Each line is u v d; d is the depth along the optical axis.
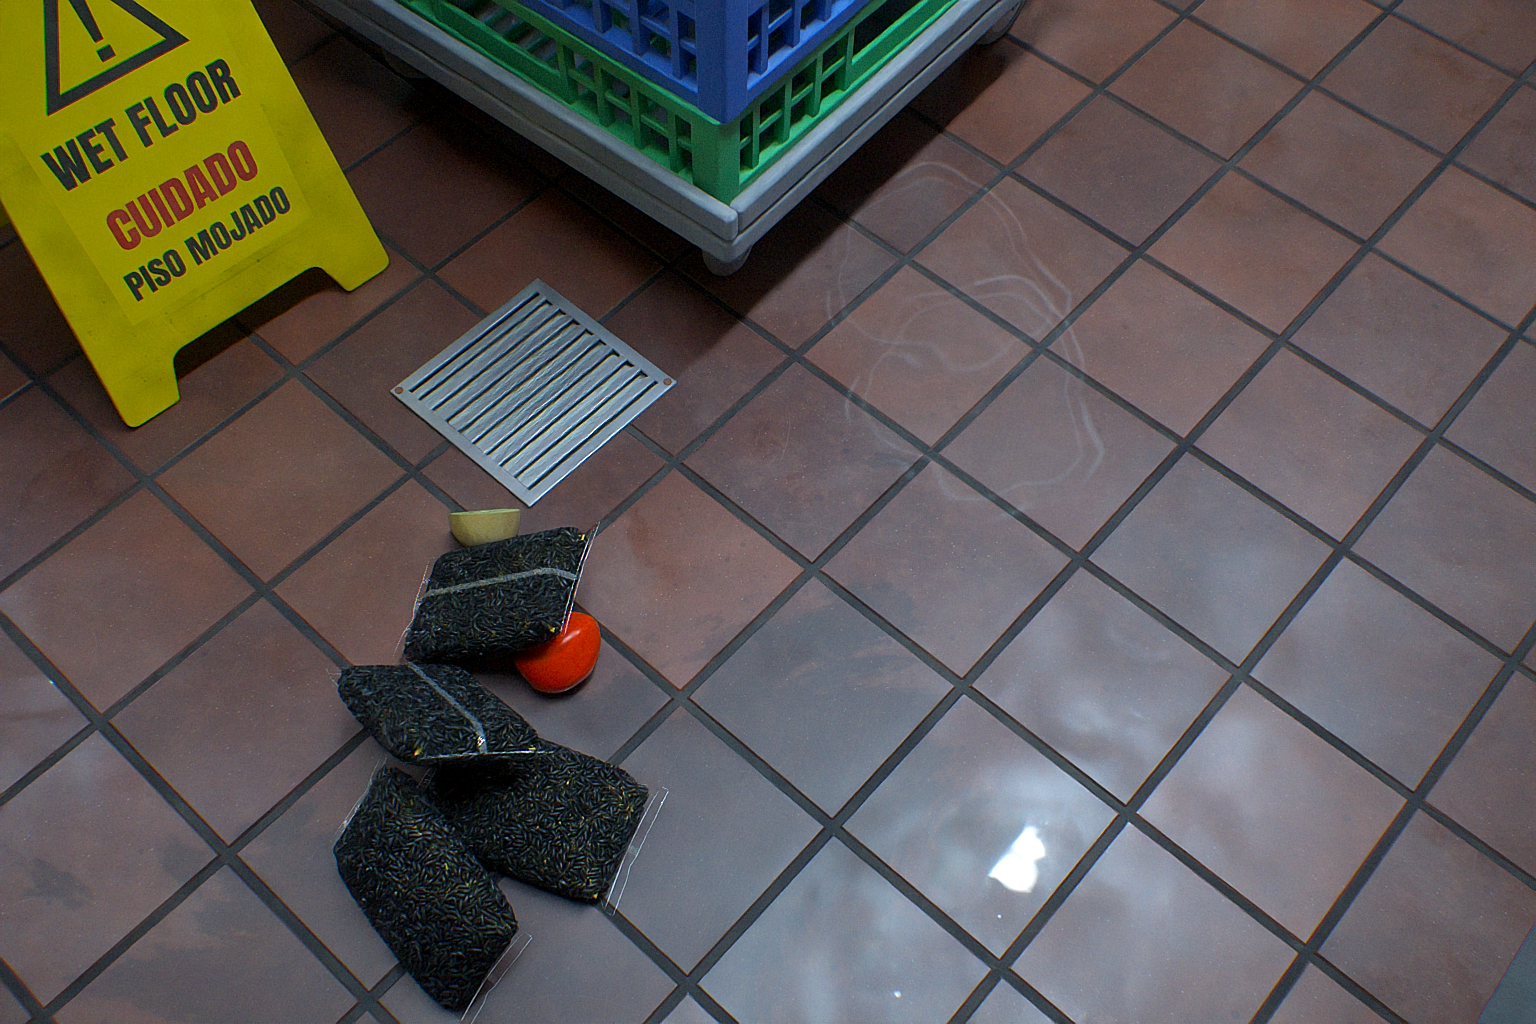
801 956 1.048
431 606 1.144
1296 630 1.192
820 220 1.410
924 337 1.339
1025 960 1.050
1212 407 1.305
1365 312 1.365
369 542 1.216
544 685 1.121
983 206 1.424
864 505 1.244
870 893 1.072
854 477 1.259
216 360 1.309
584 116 1.236
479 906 0.976
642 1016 1.024
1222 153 1.467
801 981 1.039
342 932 1.049
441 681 1.081
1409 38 1.561
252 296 1.279
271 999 1.025
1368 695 1.163
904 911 1.066
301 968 1.036
